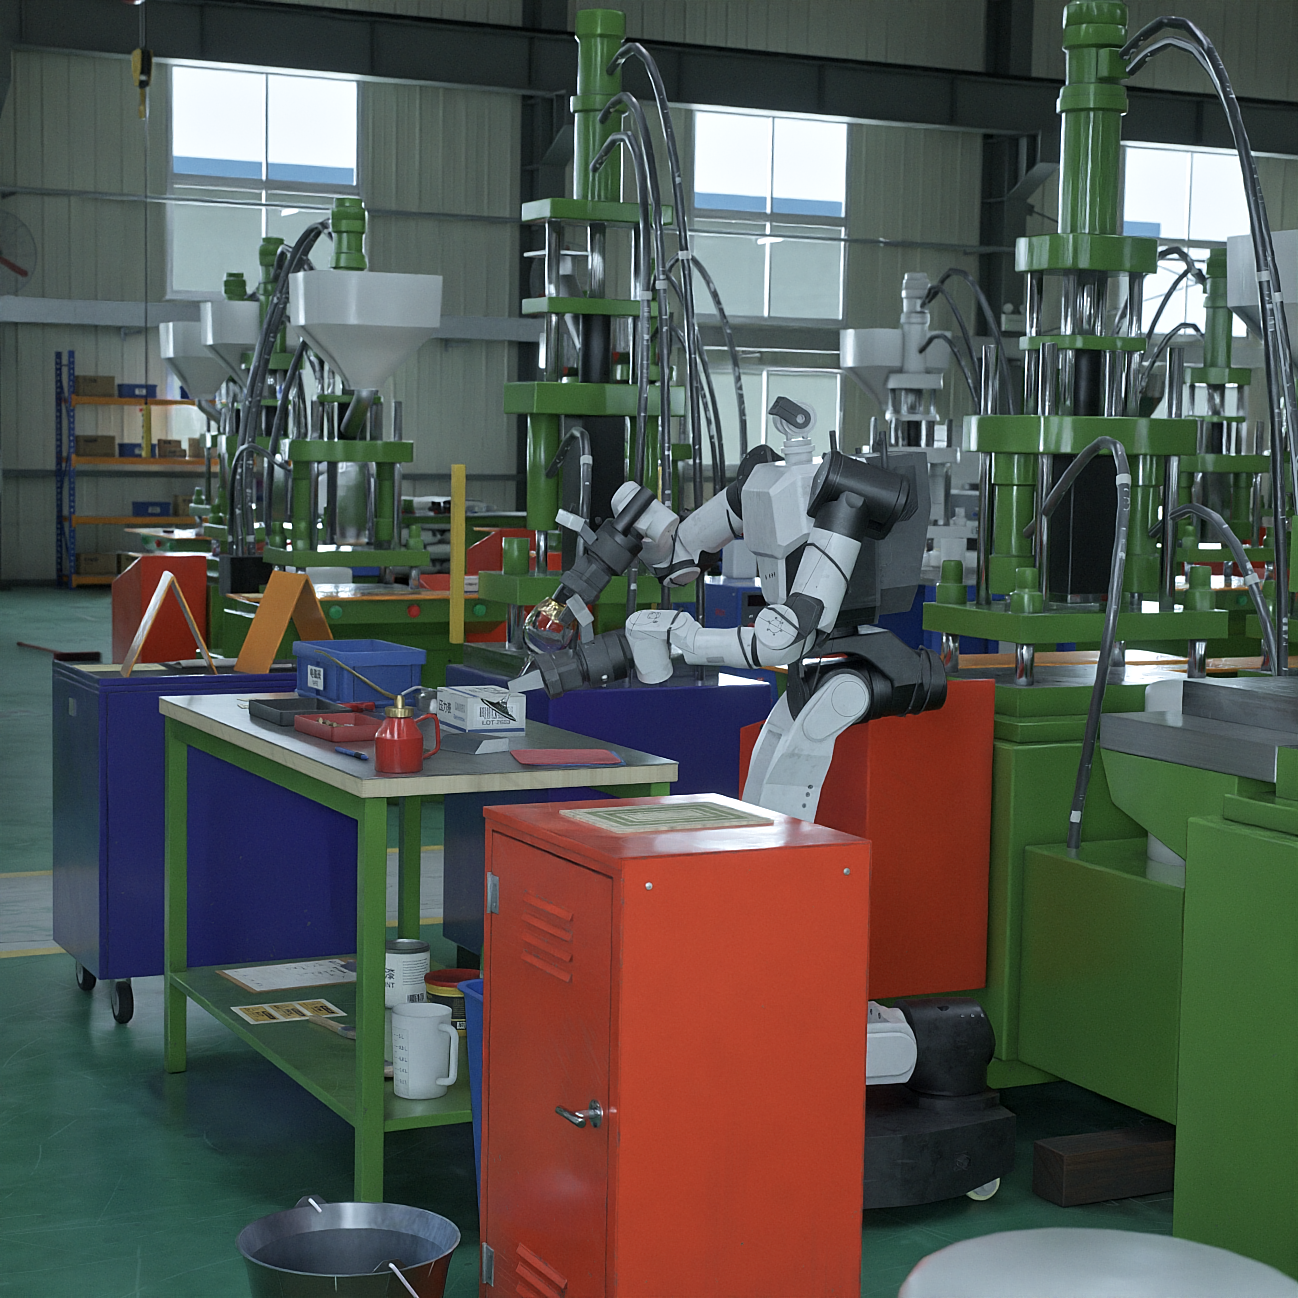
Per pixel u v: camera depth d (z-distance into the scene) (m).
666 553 4.683
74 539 20.257
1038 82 24.003
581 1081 3.263
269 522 9.489
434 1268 3.451
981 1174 4.426
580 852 3.238
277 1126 4.895
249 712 4.940
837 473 4.145
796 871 3.253
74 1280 4.002
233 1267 4.075
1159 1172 4.562
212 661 5.739
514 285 22.545
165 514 20.711
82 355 20.836
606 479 6.103
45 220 20.584
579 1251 3.281
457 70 21.438
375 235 21.905
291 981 5.182
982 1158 4.424
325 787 4.312
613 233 22.946
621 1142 3.171
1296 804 3.710
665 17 22.972
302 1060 4.552
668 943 3.176
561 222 6.074
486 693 4.689
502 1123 3.514
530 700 5.792
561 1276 3.337
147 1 20.184
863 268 24.179
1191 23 4.876
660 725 5.827
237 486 9.430
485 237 22.364
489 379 22.516
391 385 22.092
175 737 5.198
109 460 20.333
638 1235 3.194
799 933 3.264
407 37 21.208
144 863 5.642
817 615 4.136
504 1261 3.519
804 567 4.168
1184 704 4.191
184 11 20.327
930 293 12.481
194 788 5.679
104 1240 4.199
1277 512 4.847
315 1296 3.385
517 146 22.438
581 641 4.267
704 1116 3.223
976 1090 4.525
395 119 21.877
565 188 22.685
